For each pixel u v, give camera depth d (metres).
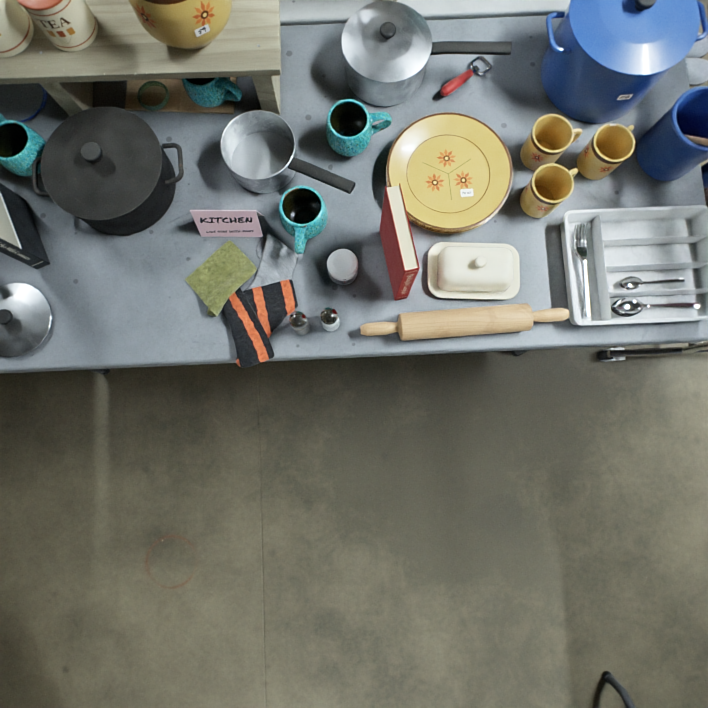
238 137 1.108
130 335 1.070
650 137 1.071
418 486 1.756
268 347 1.059
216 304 1.048
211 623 1.695
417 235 1.101
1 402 1.786
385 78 1.046
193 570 1.717
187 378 1.800
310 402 1.791
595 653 1.689
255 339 1.048
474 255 1.033
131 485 1.751
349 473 1.760
